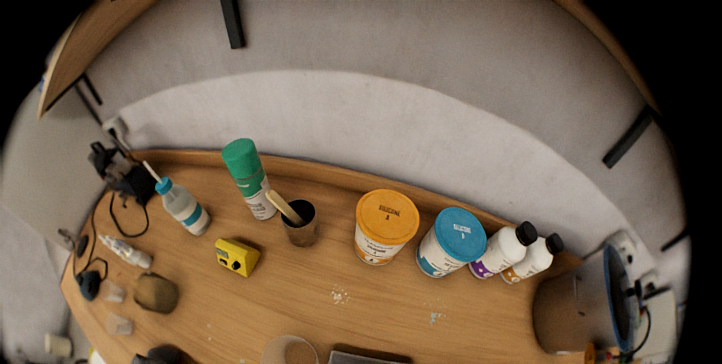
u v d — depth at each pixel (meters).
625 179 0.131
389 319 0.389
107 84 0.239
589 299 0.207
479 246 0.316
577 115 0.138
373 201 0.347
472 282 0.420
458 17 0.124
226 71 0.281
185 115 0.402
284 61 0.260
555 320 0.293
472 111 0.253
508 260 0.318
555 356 0.325
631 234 0.189
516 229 0.298
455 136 0.312
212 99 0.352
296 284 0.415
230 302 0.395
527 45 0.106
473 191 0.411
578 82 0.094
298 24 0.191
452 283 0.419
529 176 0.302
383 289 0.414
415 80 0.245
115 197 0.532
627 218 0.178
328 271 0.428
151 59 0.217
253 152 0.314
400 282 0.420
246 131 0.440
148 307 0.374
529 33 0.087
